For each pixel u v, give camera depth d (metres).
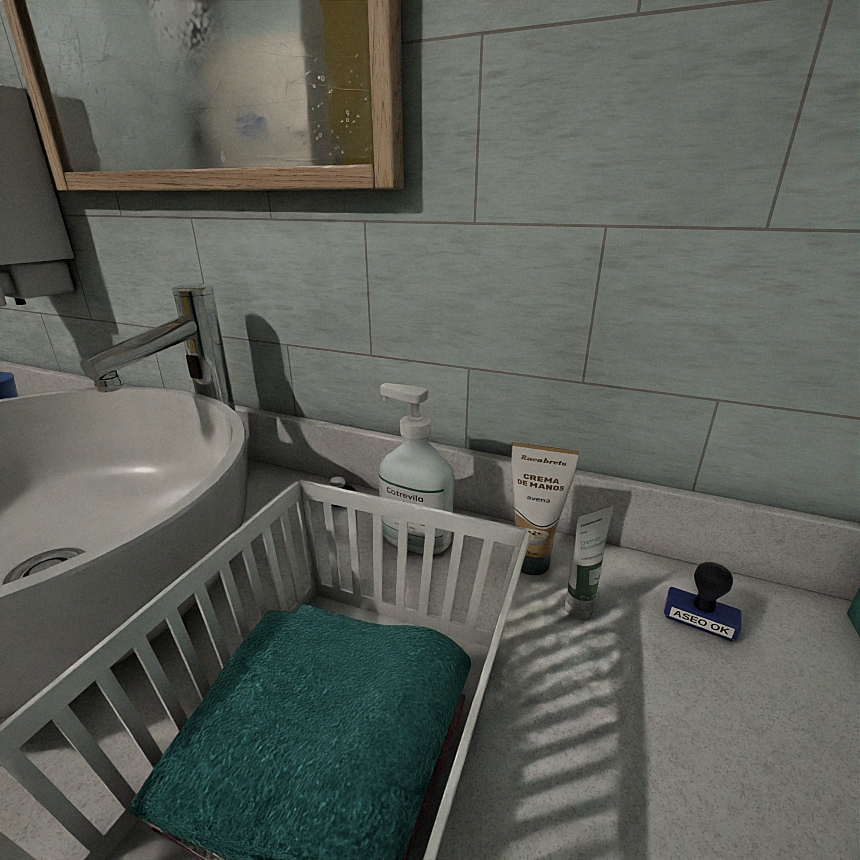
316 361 0.616
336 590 0.451
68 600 0.301
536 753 0.333
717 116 0.374
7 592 0.278
